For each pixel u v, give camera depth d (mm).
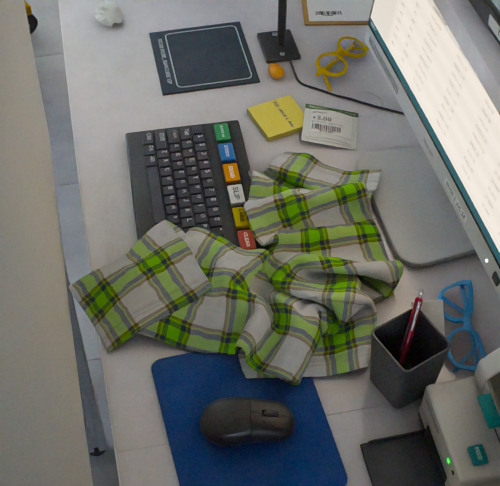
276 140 1486
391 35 1382
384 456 1120
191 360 1215
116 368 1212
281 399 1177
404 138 1489
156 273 1260
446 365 1212
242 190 1383
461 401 1095
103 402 2227
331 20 1683
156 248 1295
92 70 1602
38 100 1321
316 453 1127
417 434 1139
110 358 1222
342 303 1213
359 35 1663
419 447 1127
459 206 1234
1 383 486
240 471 1112
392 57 1388
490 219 1154
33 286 778
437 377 1161
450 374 1203
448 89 1227
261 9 1713
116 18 1669
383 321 1259
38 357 716
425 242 1331
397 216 1363
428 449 1125
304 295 1228
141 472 1116
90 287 1271
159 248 1292
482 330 1247
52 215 1235
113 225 1372
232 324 1224
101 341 1240
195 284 1260
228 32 1663
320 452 1128
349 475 1112
